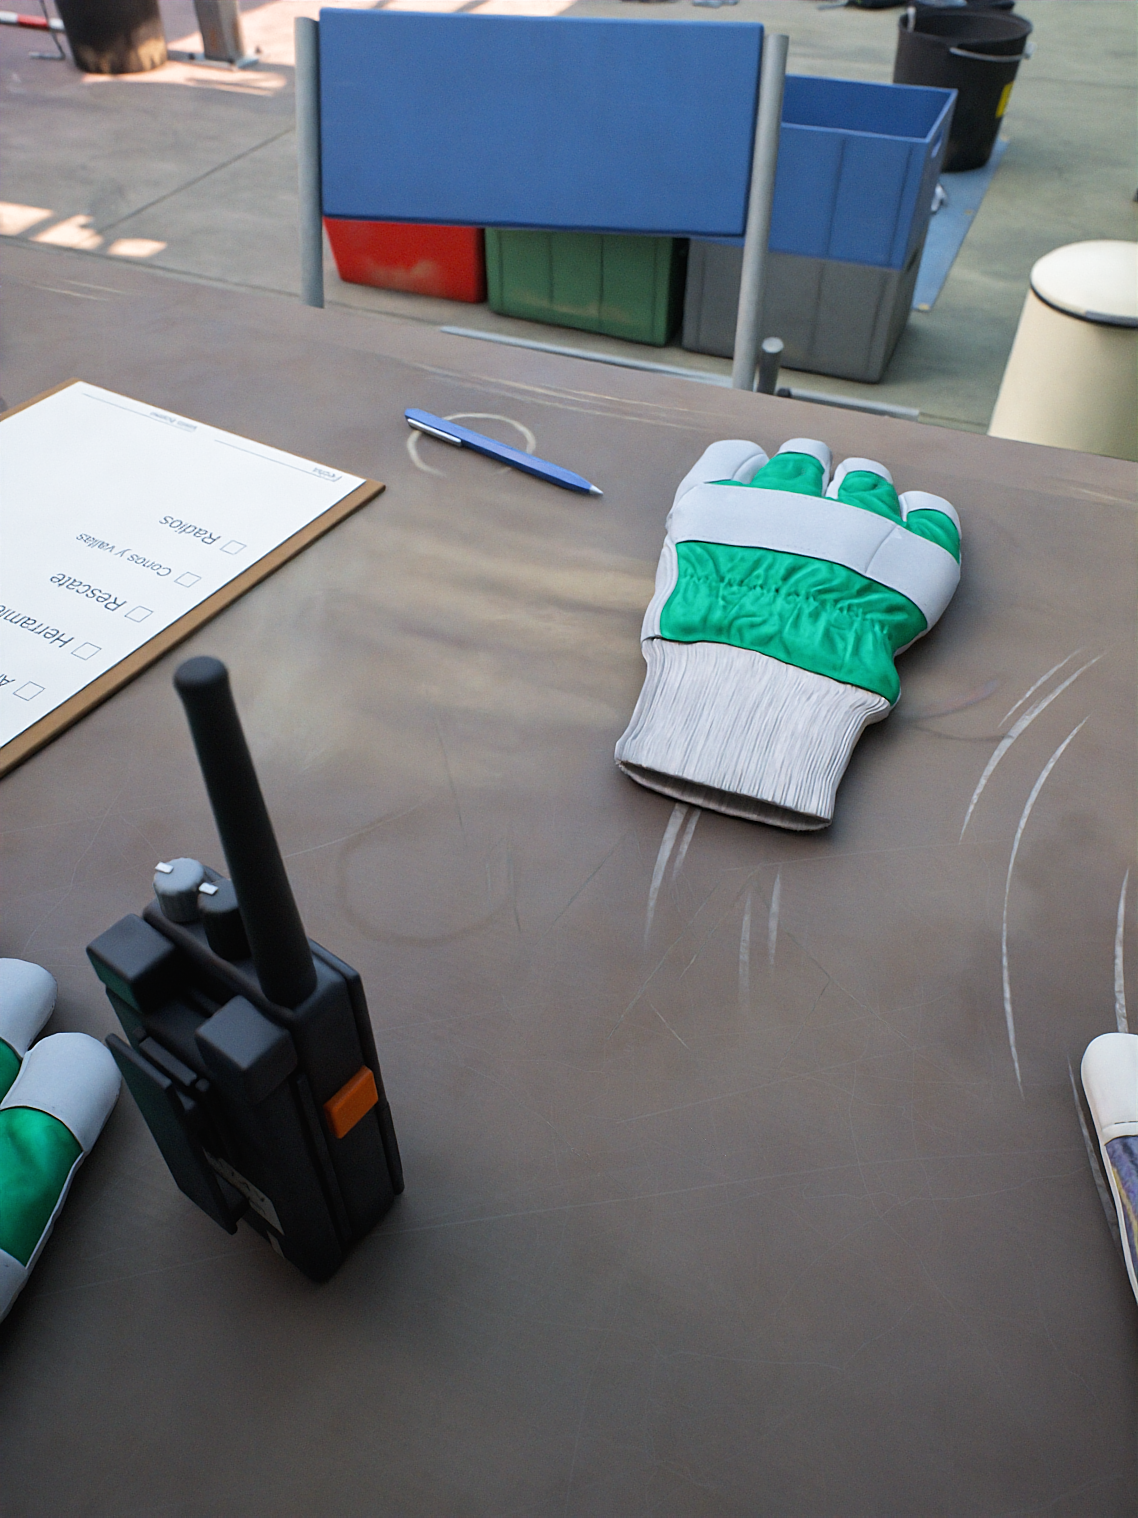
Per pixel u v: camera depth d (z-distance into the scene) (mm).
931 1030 385
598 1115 362
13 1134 329
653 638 507
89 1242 335
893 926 415
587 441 658
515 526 597
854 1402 306
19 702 491
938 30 3144
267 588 558
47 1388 308
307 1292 325
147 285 804
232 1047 252
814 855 439
